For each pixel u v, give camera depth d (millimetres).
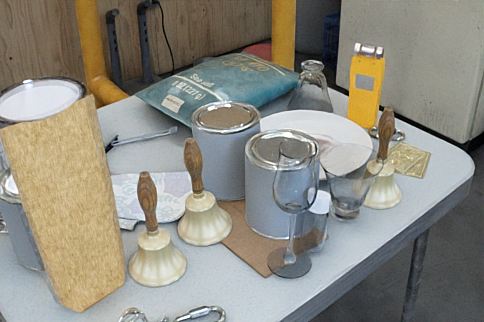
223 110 902
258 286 756
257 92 1105
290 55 1927
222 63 1179
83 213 669
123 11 2707
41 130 598
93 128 645
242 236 834
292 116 1097
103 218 695
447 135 2271
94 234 691
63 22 2530
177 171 982
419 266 1128
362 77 1037
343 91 2838
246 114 886
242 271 780
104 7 2631
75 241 675
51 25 2498
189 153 758
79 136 633
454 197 941
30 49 2483
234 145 849
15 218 732
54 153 619
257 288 753
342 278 778
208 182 894
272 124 1075
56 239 659
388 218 866
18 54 2456
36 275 777
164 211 882
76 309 716
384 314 1649
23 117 901
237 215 874
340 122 1075
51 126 604
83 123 632
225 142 845
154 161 1009
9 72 2465
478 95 2155
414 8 2162
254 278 769
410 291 1172
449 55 2119
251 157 783
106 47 2737
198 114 901
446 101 2212
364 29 2409
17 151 591
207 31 3097
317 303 759
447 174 958
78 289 709
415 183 939
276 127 1071
